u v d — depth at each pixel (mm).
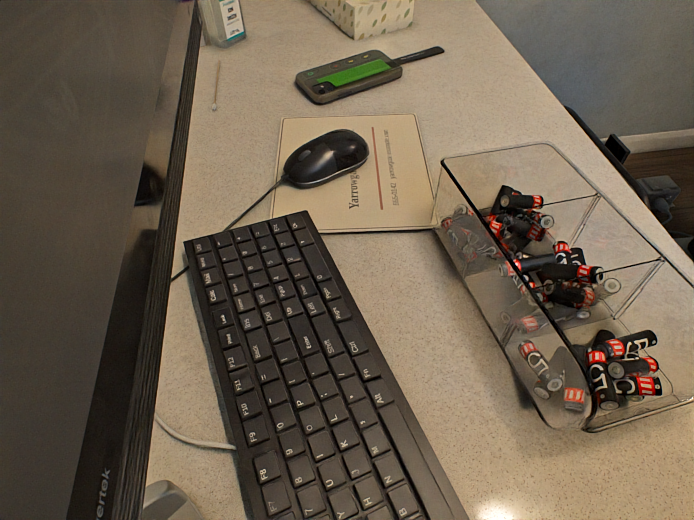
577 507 318
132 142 235
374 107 645
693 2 1506
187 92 383
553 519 313
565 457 339
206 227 498
